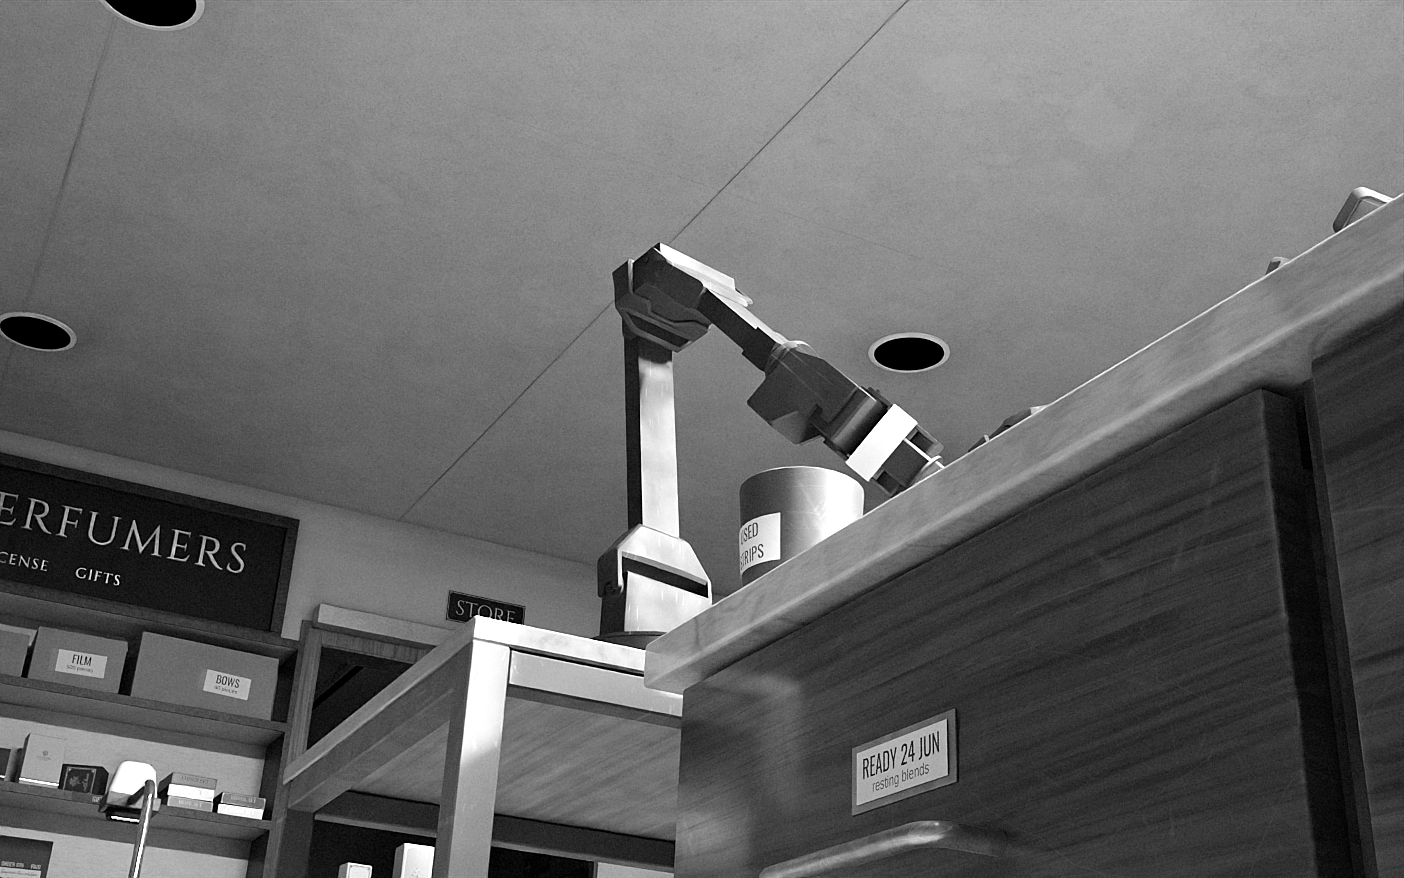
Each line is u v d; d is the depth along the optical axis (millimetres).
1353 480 570
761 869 870
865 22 2924
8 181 3524
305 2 2952
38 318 4055
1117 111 3116
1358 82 3004
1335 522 572
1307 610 589
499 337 4037
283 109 3243
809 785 847
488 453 4652
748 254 3637
